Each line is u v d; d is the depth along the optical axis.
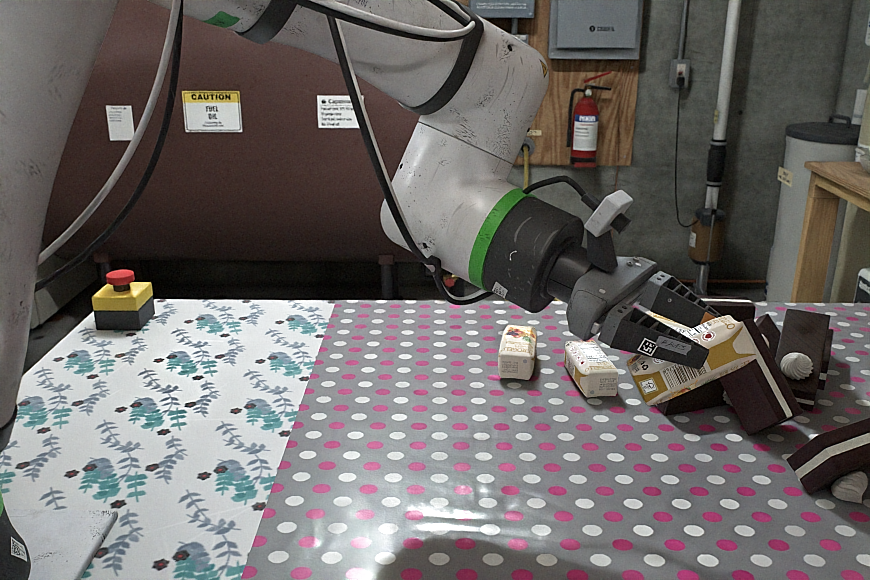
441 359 1.109
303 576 0.692
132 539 0.739
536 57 0.769
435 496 0.804
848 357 1.116
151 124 2.819
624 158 3.523
